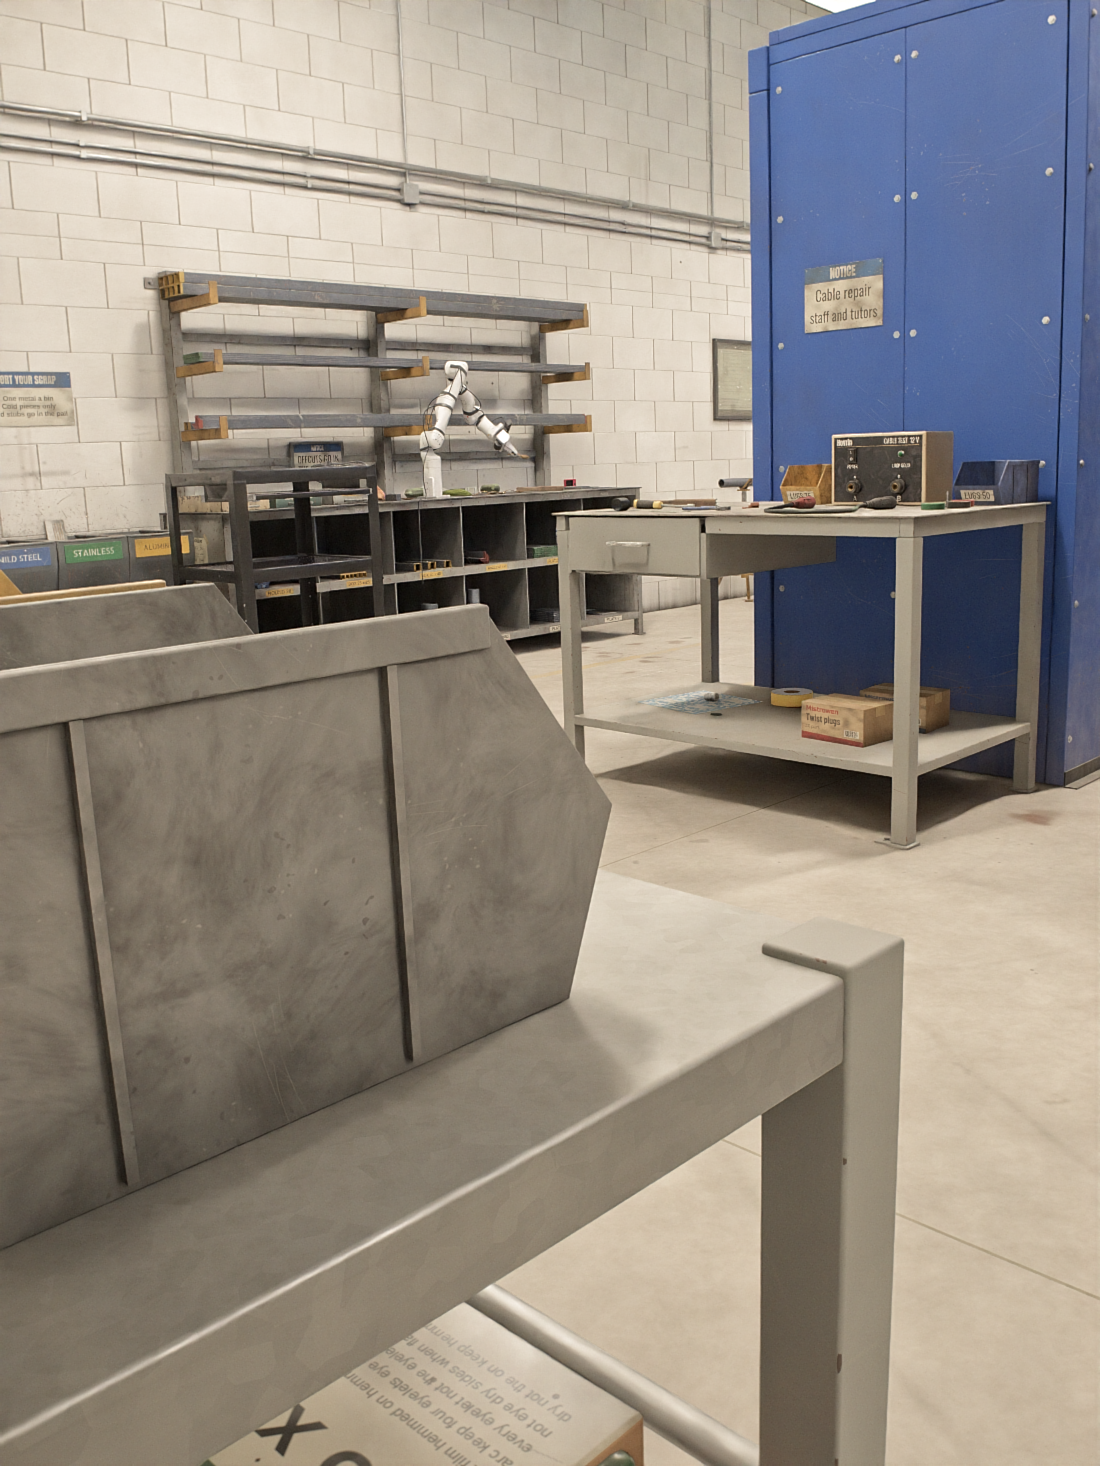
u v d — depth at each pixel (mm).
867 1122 415
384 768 327
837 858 3303
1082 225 3554
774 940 419
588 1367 690
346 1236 271
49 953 269
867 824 3593
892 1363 1451
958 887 3047
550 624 7158
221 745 292
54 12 5413
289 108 6294
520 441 7689
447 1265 287
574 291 7852
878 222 4000
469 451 7414
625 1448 457
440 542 6702
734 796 3943
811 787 4014
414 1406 471
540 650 7145
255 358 5913
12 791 259
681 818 3725
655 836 3558
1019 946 2670
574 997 390
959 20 3691
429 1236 282
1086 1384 1399
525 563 6908
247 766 298
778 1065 376
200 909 294
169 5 5777
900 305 3999
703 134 8521
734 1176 1857
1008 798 3800
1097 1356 1442
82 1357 234
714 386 8900
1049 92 3547
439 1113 323
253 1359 251
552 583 7446
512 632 6903
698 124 8474
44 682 258
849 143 4020
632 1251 1687
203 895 294
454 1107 326
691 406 8777
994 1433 1335
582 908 388
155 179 5849
